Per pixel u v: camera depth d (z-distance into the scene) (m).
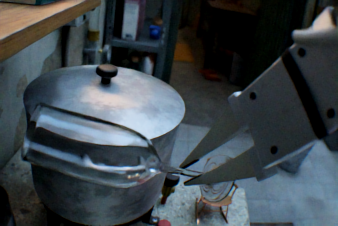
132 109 0.370
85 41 1.157
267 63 2.373
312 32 0.119
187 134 2.337
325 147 2.112
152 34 1.448
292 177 1.771
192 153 0.276
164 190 0.543
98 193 0.361
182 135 2.320
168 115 0.382
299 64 0.151
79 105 0.368
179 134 2.332
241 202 0.558
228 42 4.439
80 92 0.396
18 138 0.699
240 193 0.587
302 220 1.342
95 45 1.142
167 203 0.565
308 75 0.144
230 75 3.448
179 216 0.529
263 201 1.571
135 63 1.583
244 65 3.266
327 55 0.116
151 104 0.389
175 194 0.592
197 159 0.274
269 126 0.173
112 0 1.515
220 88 3.268
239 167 0.211
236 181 1.783
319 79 0.136
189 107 2.784
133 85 0.430
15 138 0.682
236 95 0.218
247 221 0.501
